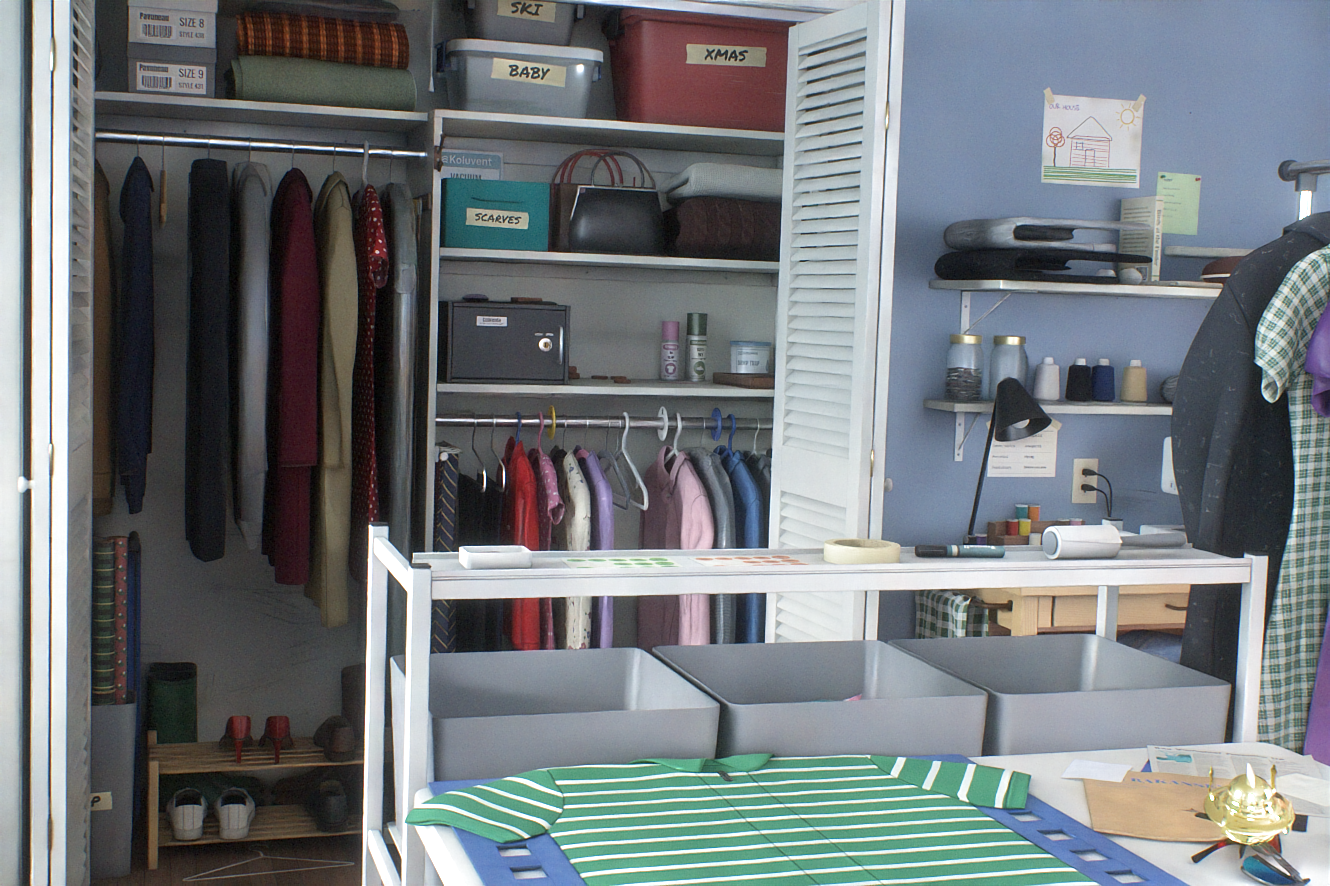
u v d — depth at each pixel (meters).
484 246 4.095
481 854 1.758
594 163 4.589
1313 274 2.431
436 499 4.243
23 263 3.454
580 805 1.926
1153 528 4.016
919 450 4.099
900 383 4.067
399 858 3.960
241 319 3.773
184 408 4.341
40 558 3.147
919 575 2.236
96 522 4.301
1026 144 4.112
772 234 4.312
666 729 2.154
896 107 3.586
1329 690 2.375
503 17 4.148
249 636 4.442
